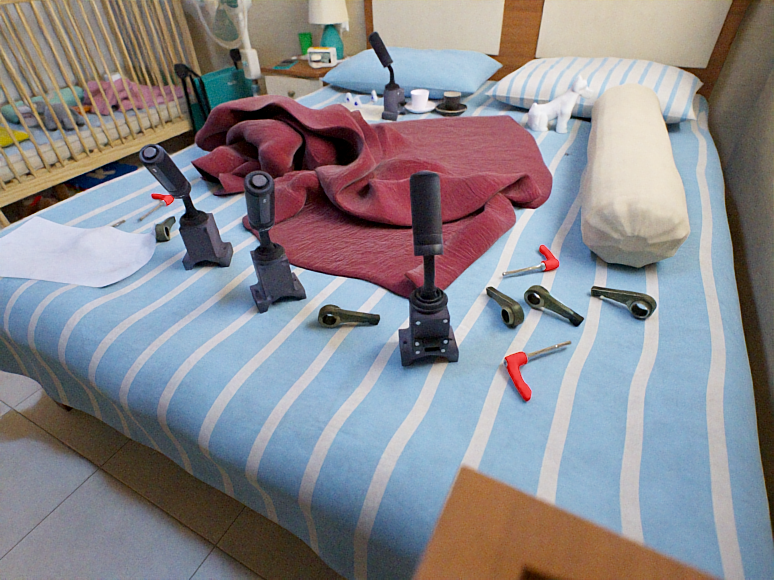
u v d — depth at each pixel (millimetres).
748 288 1147
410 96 1738
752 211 1294
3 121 1735
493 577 213
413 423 565
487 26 1830
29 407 1241
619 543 223
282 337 714
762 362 947
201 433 613
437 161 1241
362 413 579
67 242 965
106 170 2445
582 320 702
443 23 1904
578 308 746
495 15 1794
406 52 1793
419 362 663
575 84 1314
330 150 1114
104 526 977
